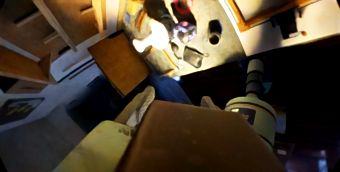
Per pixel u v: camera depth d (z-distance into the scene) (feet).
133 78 3.334
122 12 2.274
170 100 12.682
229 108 1.695
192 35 1.352
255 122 1.149
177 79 8.204
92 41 2.590
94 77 5.768
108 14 2.106
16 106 1.225
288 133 1.938
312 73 1.810
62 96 3.664
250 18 0.855
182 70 2.481
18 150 1.208
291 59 2.196
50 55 1.429
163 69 3.056
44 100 2.442
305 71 1.980
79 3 1.170
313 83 1.893
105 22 2.238
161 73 3.318
